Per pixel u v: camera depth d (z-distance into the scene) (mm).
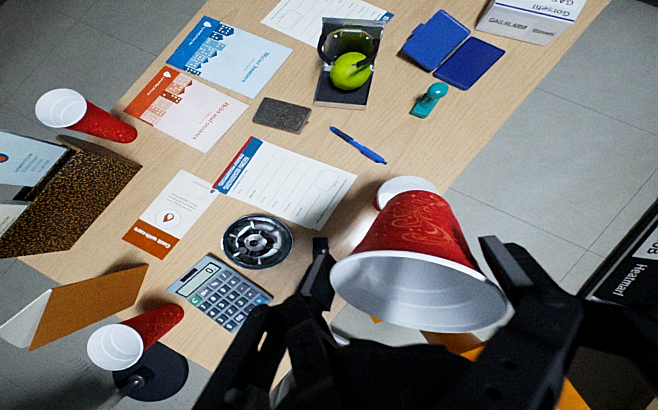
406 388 61
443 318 125
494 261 89
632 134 1089
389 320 135
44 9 1354
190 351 409
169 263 423
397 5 428
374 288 148
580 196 1085
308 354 76
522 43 408
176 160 436
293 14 440
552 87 1129
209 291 396
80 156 336
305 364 73
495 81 407
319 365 71
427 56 399
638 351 59
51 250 407
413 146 408
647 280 867
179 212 427
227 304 392
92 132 375
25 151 328
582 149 1099
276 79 434
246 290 396
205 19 450
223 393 79
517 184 1108
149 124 442
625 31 1124
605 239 1065
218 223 422
